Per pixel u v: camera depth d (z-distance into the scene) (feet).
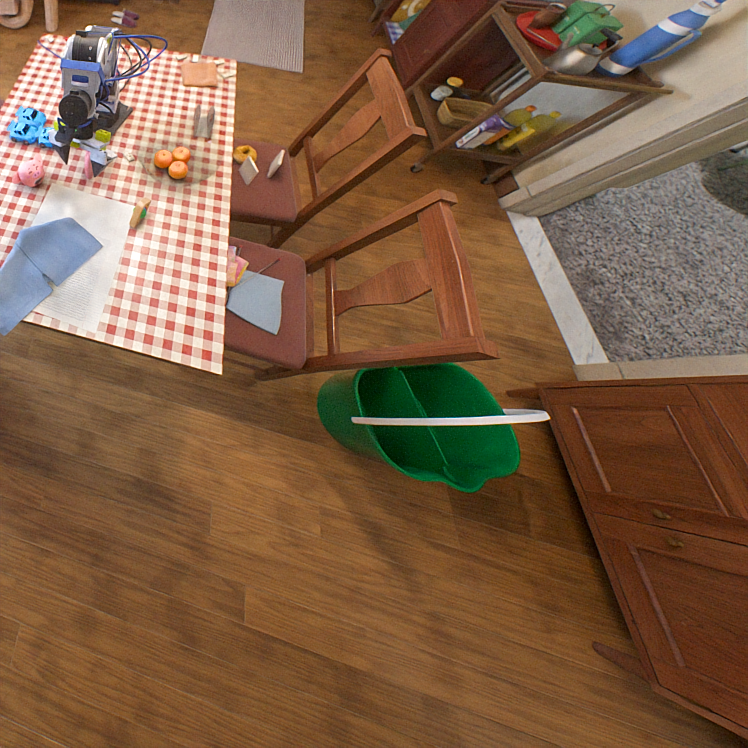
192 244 3.187
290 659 3.449
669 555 3.108
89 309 2.885
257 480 4.203
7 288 2.940
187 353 2.688
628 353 4.873
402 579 3.731
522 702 3.281
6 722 3.278
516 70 6.225
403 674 3.385
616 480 3.519
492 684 3.341
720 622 2.817
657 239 5.793
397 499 4.084
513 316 5.177
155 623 3.596
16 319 2.848
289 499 4.103
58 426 4.542
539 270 5.546
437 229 2.603
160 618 3.614
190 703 3.316
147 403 4.662
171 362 2.711
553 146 5.456
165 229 3.276
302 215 4.382
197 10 9.840
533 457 4.269
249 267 4.066
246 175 4.660
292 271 4.031
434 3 6.942
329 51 8.706
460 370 3.937
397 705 3.286
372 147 6.991
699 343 4.924
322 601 3.656
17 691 3.376
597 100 5.215
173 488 4.183
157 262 3.098
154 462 4.318
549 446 4.325
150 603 3.673
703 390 3.119
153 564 3.831
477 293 5.368
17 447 4.429
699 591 2.937
